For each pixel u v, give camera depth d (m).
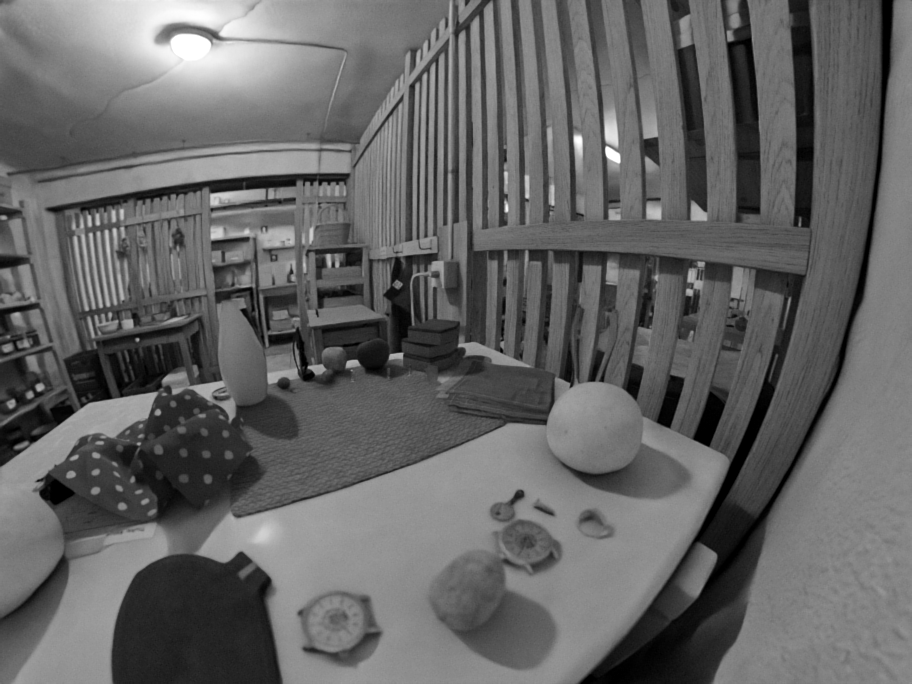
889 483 0.053
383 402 0.408
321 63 0.956
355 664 0.096
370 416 0.369
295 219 2.244
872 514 0.056
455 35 0.631
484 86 0.661
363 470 0.265
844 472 0.093
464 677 0.093
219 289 3.163
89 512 0.129
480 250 0.793
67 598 0.067
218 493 0.205
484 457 0.294
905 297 0.065
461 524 0.207
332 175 2.212
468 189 0.840
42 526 0.074
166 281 1.884
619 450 0.221
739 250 0.251
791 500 0.166
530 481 0.254
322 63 0.958
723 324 0.308
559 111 0.470
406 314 1.362
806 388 0.192
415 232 1.221
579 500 0.223
